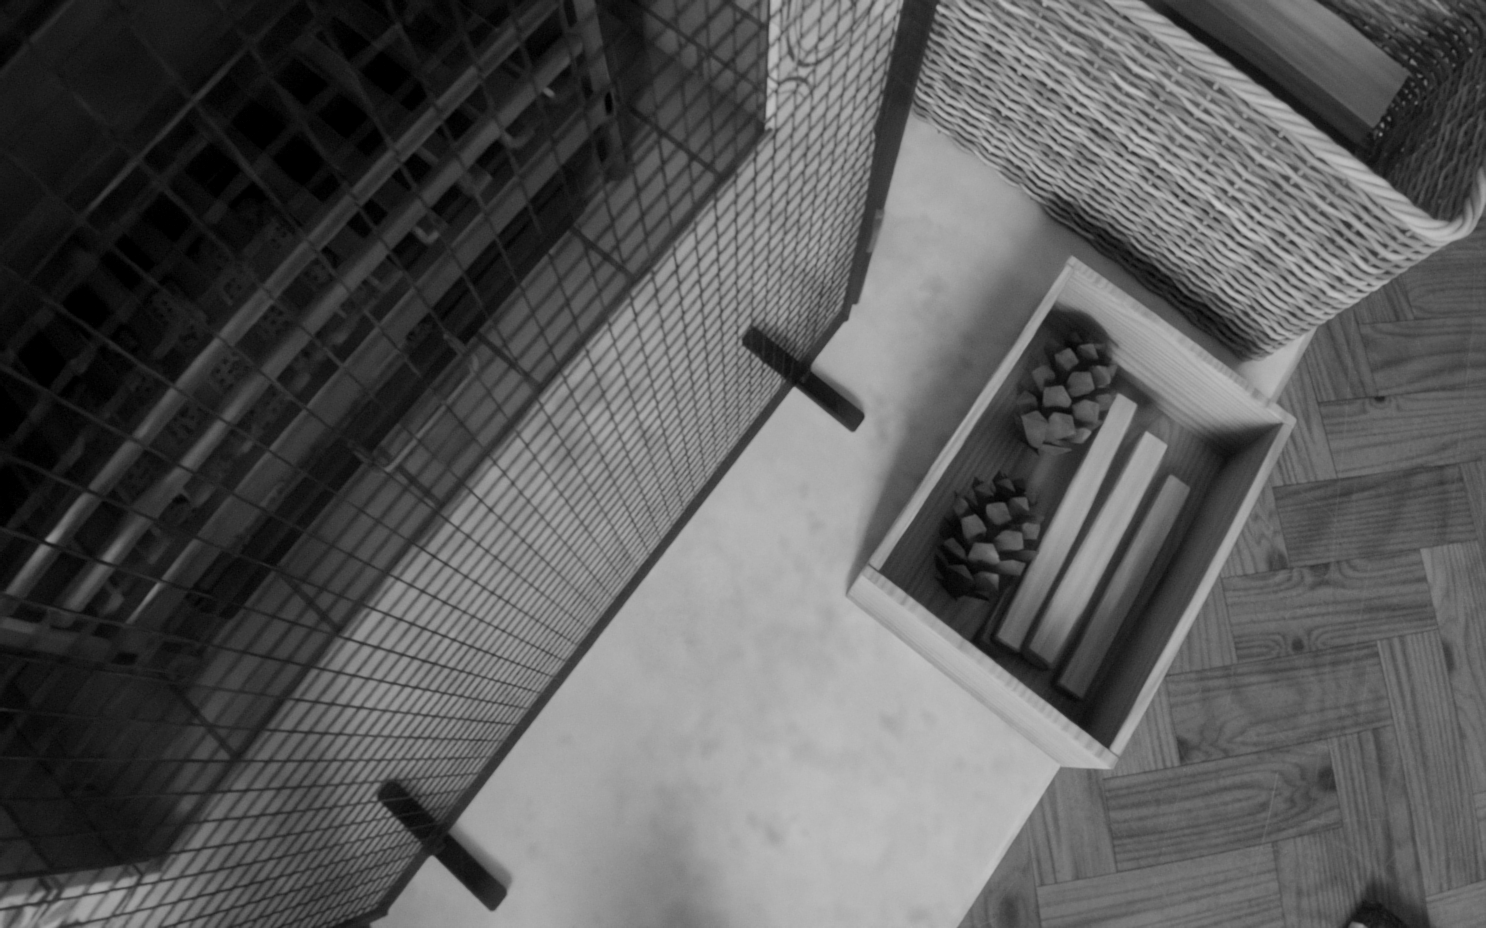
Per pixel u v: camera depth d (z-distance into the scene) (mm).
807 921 562
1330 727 623
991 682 531
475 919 559
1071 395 591
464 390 246
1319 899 592
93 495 151
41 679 592
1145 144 557
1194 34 652
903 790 582
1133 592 593
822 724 593
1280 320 593
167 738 584
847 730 592
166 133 589
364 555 618
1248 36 626
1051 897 594
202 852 566
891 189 695
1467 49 601
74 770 569
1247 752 618
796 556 621
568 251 679
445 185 519
